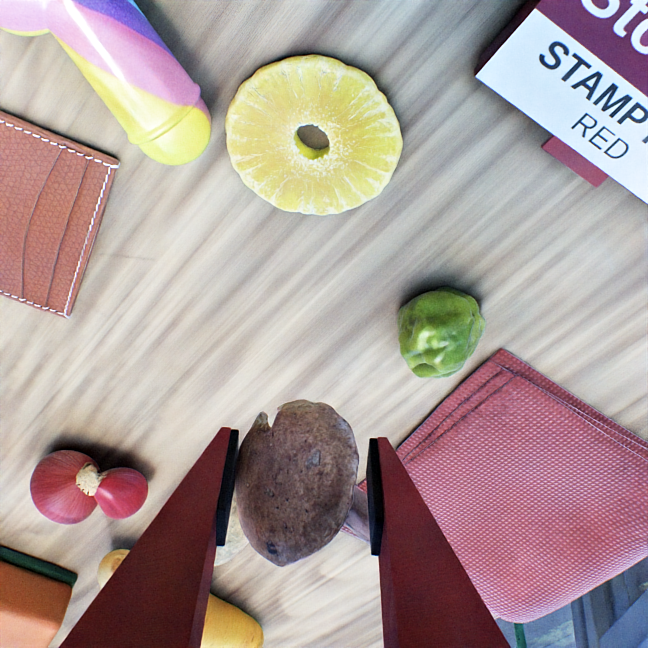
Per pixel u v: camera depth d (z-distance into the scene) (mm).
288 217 403
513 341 439
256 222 407
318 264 419
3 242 421
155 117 338
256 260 421
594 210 386
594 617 817
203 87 366
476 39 342
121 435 513
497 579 546
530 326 432
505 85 337
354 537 556
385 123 360
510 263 408
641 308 418
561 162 356
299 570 585
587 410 463
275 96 356
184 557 177
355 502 225
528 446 475
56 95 374
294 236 410
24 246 421
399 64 351
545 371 450
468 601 171
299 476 208
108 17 319
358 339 448
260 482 213
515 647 2208
